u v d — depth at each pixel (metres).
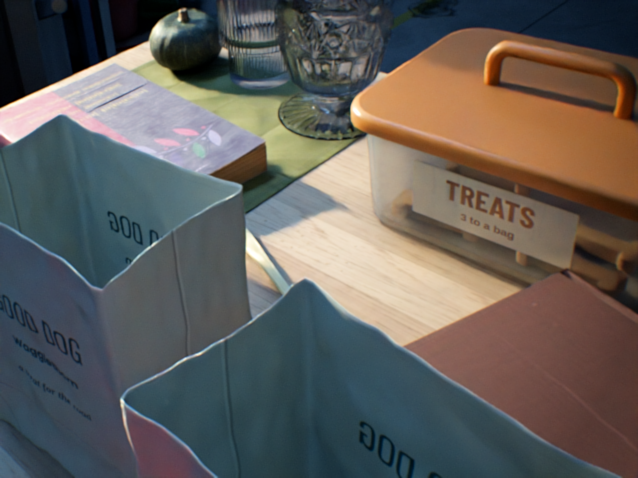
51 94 0.724
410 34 2.893
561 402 0.367
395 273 0.505
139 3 2.787
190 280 0.331
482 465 0.240
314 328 0.289
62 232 0.431
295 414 0.313
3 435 0.429
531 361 0.390
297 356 0.295
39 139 0.400
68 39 2.704
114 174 0.393
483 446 0.237
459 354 0.399
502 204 0.464
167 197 0.369
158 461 0.244
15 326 0.372
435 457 0.259
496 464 0.236
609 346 0.393
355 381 0.278
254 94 0.732
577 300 0.422
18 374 0.400
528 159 0.437
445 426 0.248
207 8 2.794
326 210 0.570
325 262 0.522
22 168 0.395
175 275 0.323
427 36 2.863
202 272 0.336
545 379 0.380
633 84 0.452
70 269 0.301
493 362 0.392
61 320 0.332
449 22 2.946
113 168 0.391
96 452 0.375
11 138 0.661
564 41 2.712
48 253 0.310
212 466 0.284
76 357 0.338
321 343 0.287
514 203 0.457
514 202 0.457
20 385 0.408
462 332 0.412
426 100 0.505
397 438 0.270
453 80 0.524
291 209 0.576
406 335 0.459
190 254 0.326
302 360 0.300
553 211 0.441
